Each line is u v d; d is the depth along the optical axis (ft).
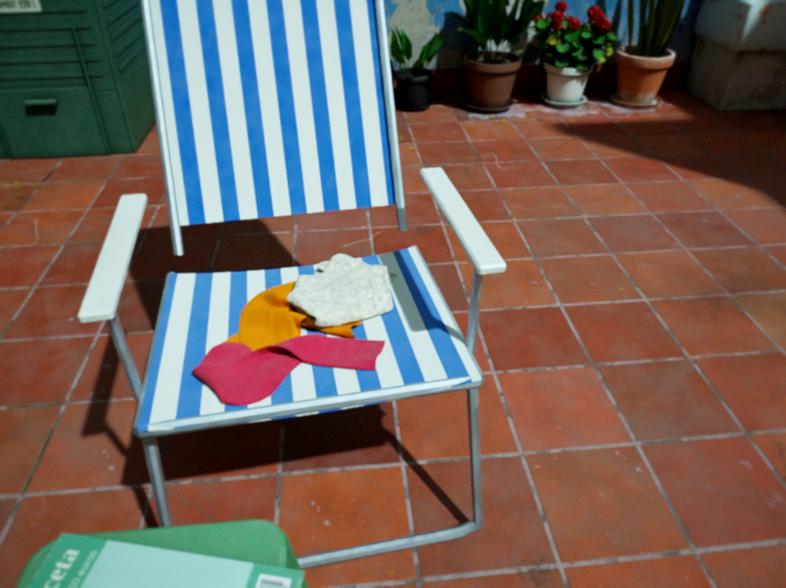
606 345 5.087
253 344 3.489
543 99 10.250
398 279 4.068
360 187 4.305
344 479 3.974
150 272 6.013
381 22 4.194
